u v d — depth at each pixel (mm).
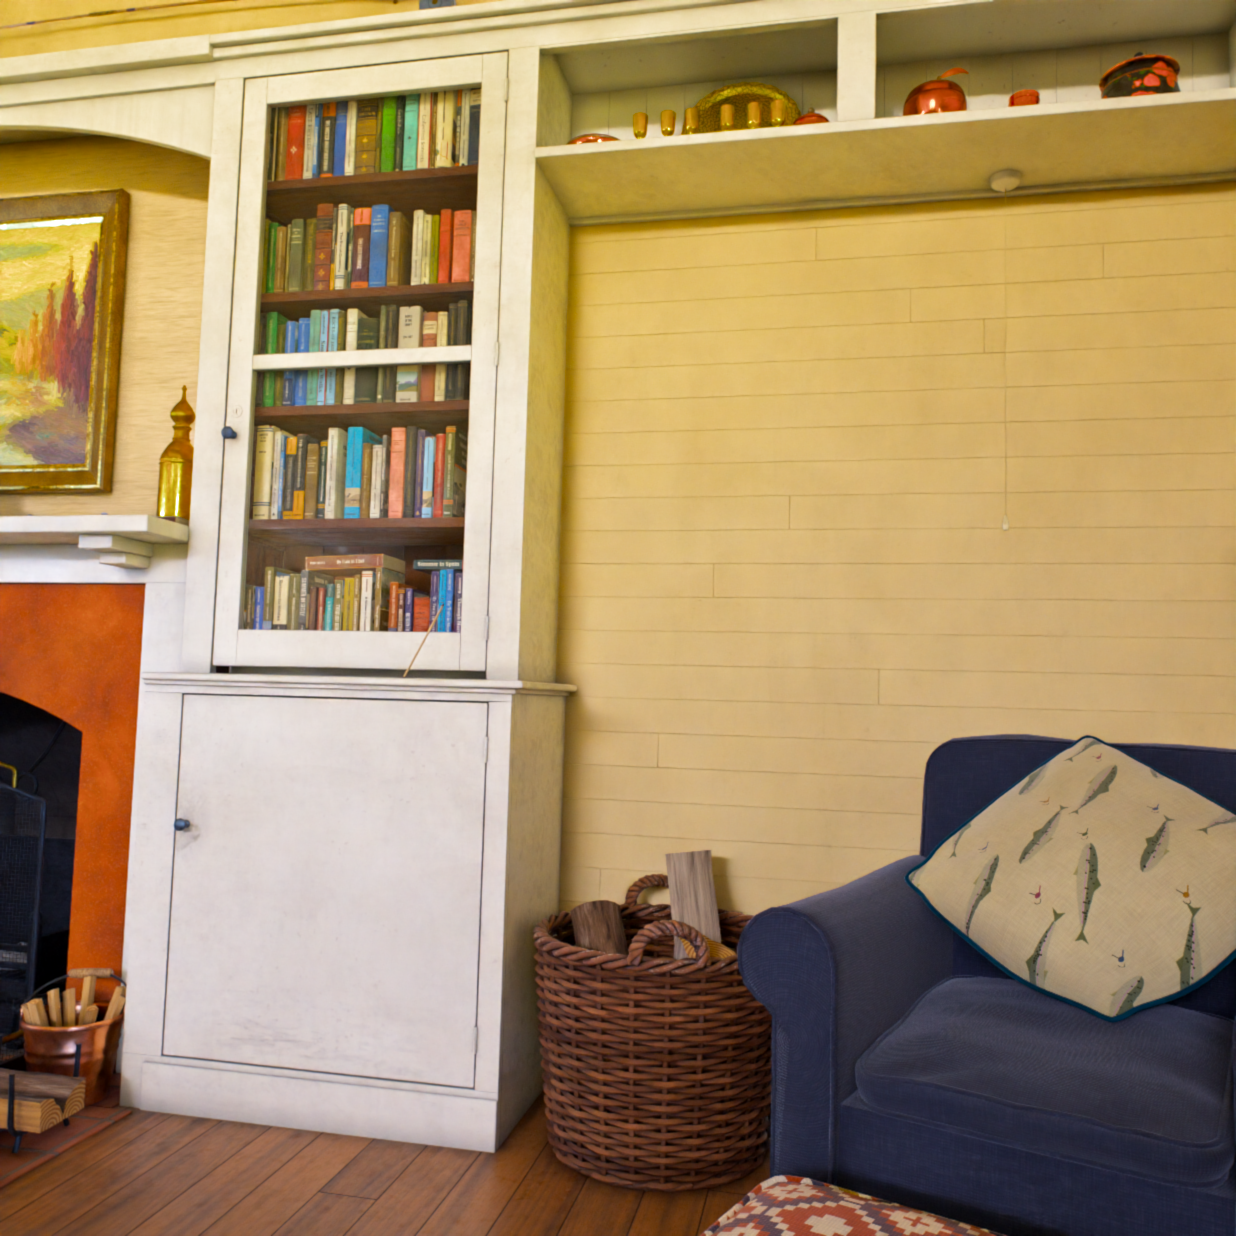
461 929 2018
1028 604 2250
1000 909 1654
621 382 2478
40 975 2563
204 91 2442
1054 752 1950
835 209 2405
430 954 2027
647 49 2361
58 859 2853
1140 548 2213
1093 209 2288
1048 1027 1556
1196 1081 1395
